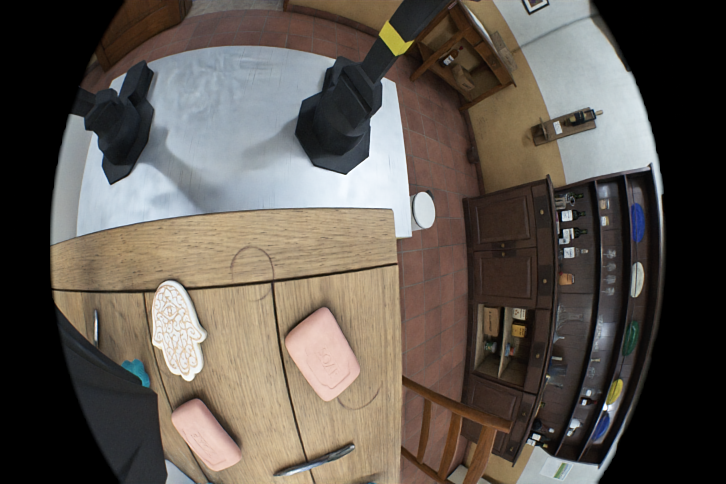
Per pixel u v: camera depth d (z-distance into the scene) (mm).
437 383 1398
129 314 99
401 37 191
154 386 105
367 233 255
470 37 859
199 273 157
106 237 81
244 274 182
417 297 1298
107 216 153
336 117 366
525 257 1090
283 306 201
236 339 172
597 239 638
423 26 167
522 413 915
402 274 1242
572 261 894
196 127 289
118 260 94
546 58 725
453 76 1474
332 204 441
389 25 184
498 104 1431
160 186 249
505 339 1288
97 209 125
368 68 266
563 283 844
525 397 932
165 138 247
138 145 198
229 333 169
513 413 1000
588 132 577
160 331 119
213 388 150
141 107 185
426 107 1504
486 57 973
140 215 220
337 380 197
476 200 1489
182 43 533
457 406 428
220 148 322
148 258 123
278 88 384
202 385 144
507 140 1436
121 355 79
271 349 190
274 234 200
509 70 1070
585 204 738
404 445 1215
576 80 511
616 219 425
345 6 967
